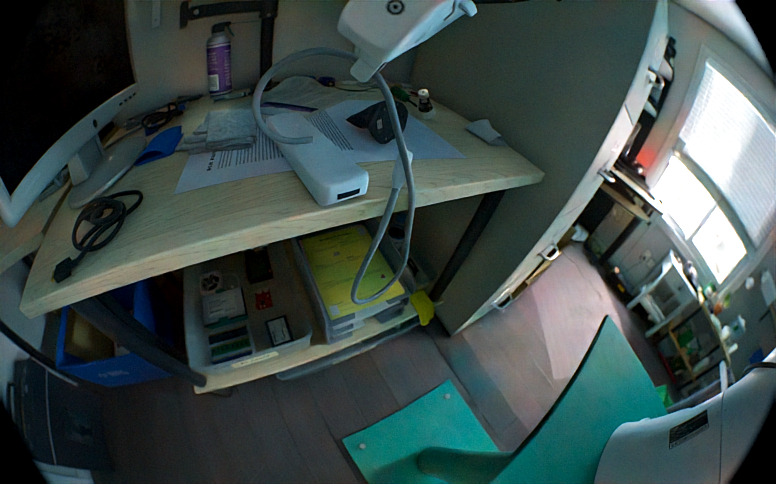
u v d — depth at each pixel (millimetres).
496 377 816
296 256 729
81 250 100
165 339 577
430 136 402
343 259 686
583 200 545
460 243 612
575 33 259
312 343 624
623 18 152
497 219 610
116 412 317
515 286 923
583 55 271
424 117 467
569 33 269
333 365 766
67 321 264
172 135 264
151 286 582
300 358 586
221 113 281
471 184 310
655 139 936
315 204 221
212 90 415
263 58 440
